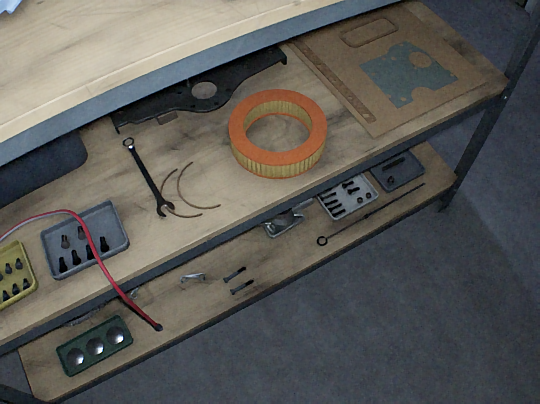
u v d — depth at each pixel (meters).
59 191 0.751
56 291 0.665
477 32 1.695
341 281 1.204
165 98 0.811
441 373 1.083
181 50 0.405
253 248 1.096
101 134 0.808
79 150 0.730
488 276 1.205
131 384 1.074
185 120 0.820
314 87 0.857
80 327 1.001
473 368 1.086
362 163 0.797
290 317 1.159
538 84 1.563
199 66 0.439
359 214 1.139
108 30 0.412
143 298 1.036
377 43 0.914
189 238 0.708
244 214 0.728
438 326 1.141
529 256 1.231
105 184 0.756
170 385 1.075
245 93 0.850
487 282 1.196
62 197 0.745
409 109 0.827
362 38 0.921
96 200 0.742
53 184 0.758
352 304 1.174
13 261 0.685
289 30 0.461
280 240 1.106
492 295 1.178
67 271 0.662
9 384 1.061
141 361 1.008
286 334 1.138
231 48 0.441
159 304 1.030
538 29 0.732
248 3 0.427
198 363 1.102
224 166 0.771
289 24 0.454
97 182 0.758
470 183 1.349
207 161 0.776
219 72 0.840
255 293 1.043
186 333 1.010
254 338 1.133
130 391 1.066
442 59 0.895
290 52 0.904
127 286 0.705
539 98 1.528
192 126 0.813
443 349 1.112
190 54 0.414
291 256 1.086
